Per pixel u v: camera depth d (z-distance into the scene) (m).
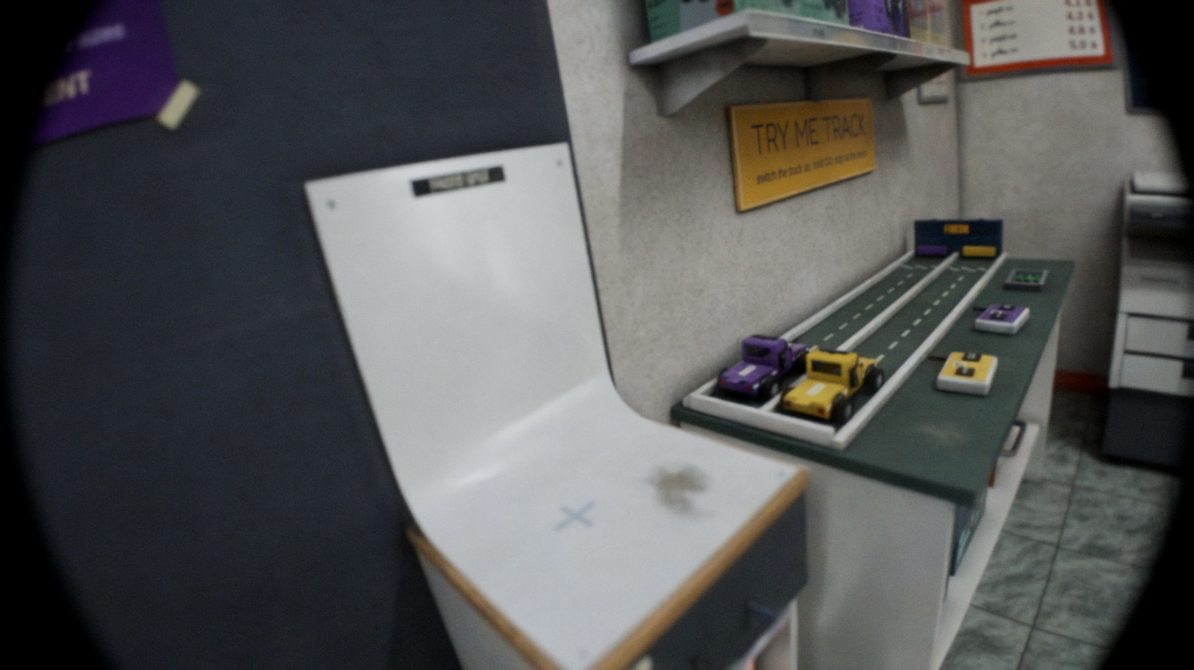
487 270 0.675
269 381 0.528
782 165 1.115
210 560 0.500
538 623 0.462
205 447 0.492
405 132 0.596
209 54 0.455
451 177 0.628
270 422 0.532
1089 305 1.881
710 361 1.039
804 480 0.612
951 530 0.657
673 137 0.899
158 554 0.466
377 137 0.576
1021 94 1.841
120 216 0.424
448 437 0.663
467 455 0.680
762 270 1.130
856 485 0.735
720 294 1.037
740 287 1.081
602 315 0.832
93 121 0.394
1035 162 1.884
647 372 0.918
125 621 0.442
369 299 0.580
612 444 0.747
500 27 0.659
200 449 0.489
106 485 0.432
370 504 0.614
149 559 0.460
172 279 0.460
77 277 0.405
